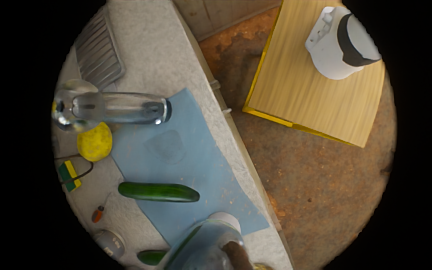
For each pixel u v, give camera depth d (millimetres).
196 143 315
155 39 305
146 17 303
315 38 379
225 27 1074
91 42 321
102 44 303
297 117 414
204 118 310
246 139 1166
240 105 1147
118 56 305
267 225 317
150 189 302
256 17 1071
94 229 379
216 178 318
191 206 331
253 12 1014
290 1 383
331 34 301
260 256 328
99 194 359
